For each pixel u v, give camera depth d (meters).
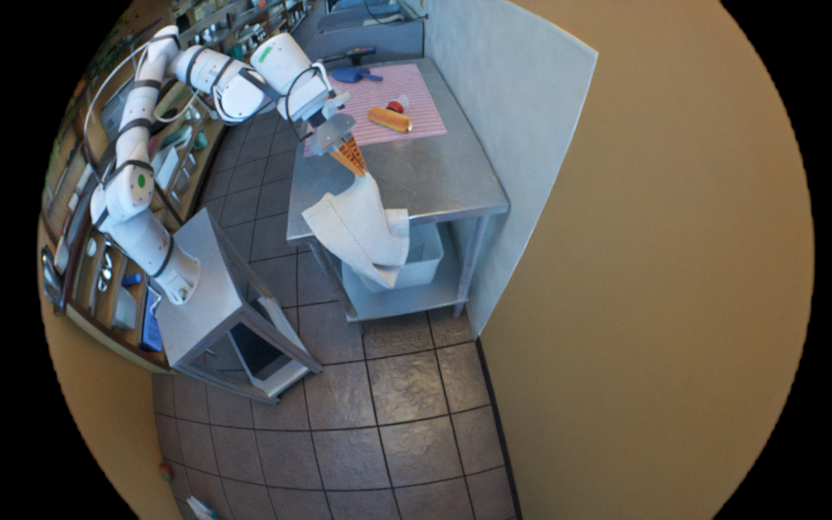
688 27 0.114
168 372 1.113
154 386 1.084
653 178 0.276
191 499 0.692
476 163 0.796
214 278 0.670
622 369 0.375
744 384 0.122
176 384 1.129
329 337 1.357
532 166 0.589
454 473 1.043
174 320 0.598
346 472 1.029
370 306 1.208
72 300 0.384
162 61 0.345
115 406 0.625
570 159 0.454
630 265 0.351
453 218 0.733
